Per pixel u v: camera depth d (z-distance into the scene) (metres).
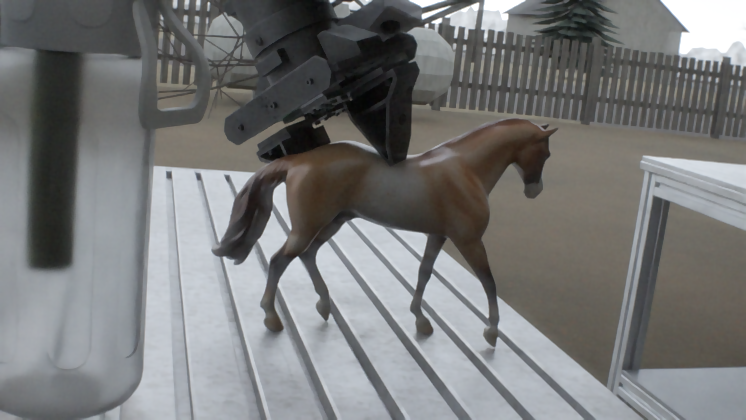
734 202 1.646
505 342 0.626
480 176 0.571
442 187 0.562
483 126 0.579
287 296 0.656
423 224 0.567
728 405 1.842
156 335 0.545
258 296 0.648
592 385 0.541
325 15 0.560
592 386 0.539
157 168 1.130
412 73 0.535
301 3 0.552
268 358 0.529
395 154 0.553
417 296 0.602
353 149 0.557
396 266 0.778
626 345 1.999
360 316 0.629
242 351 0.568
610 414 0.498
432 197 0.561
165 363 0.502
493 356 0.576
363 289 0.730
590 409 0.503
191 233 0.812
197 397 0.462
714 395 1.895
